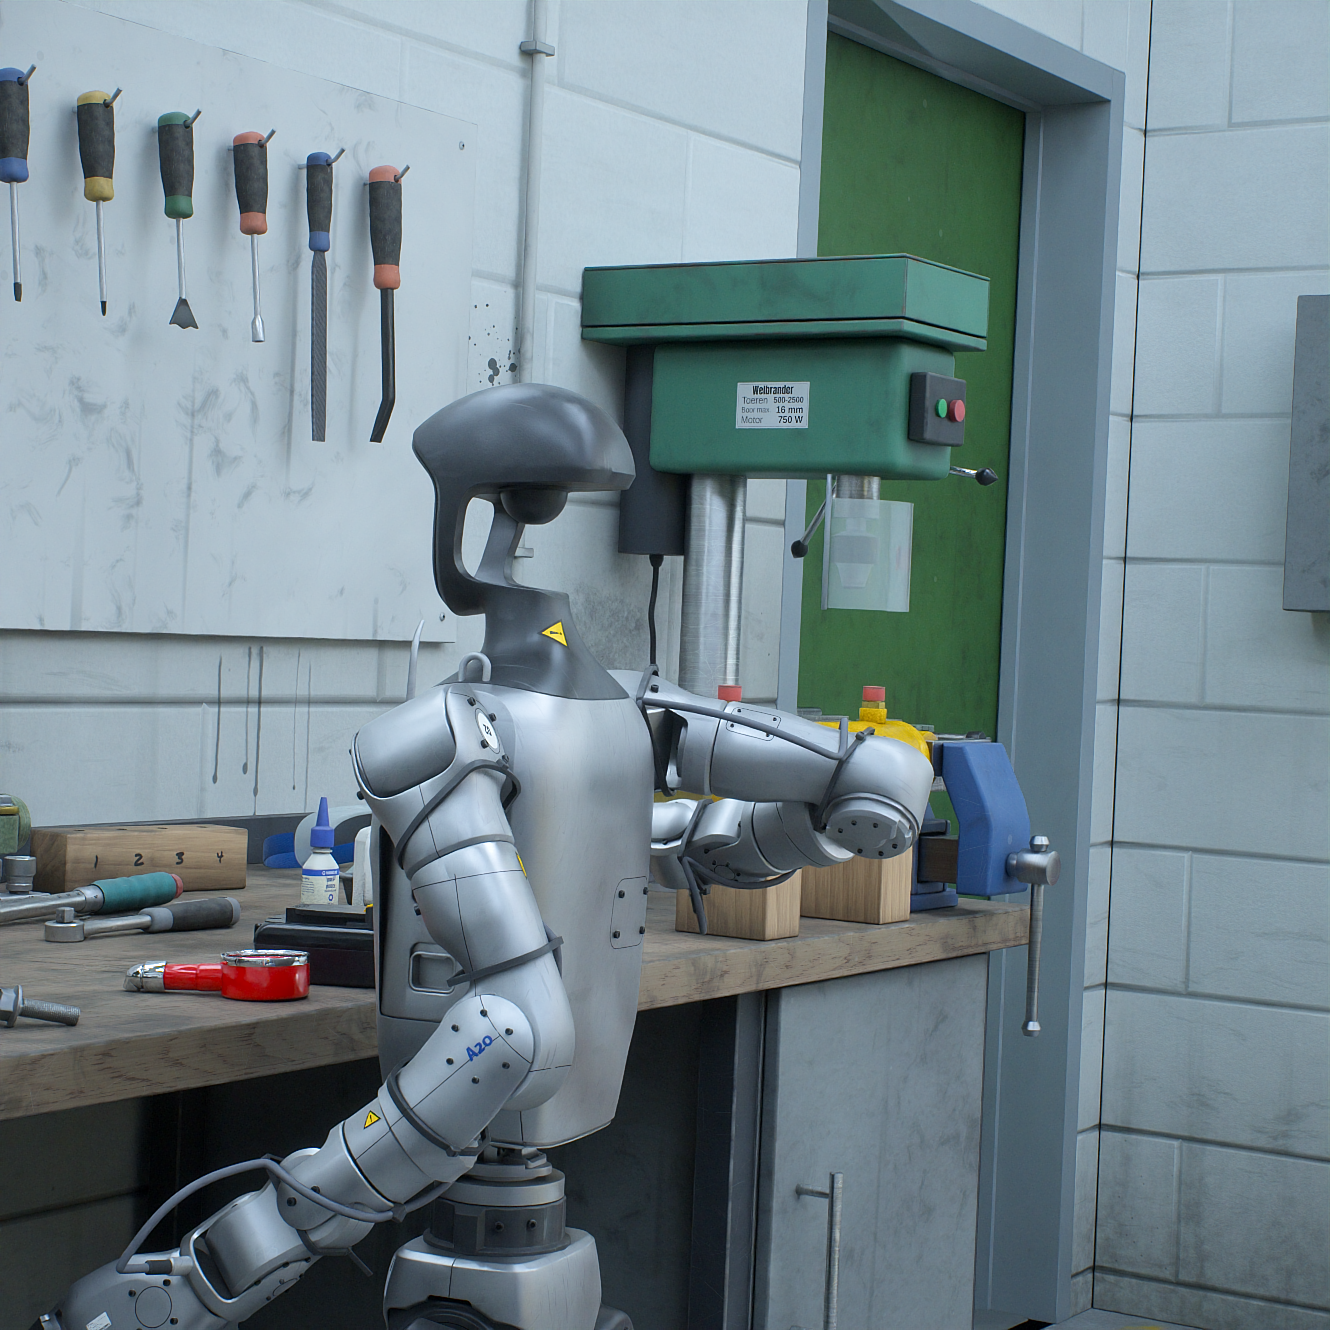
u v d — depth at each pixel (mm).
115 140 2685
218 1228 1595
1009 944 2769
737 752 1864
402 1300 1742
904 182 4424
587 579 3435
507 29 3246
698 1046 2478
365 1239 2684
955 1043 2726
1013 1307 4770
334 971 1978
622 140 3458
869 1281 2595
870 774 1848
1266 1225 4681
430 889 1596
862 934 2508
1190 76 4780
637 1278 2511
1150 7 4818
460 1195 1755
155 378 2745
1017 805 2703
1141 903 4810
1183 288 4782
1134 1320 4781
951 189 4563
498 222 3247
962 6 4219
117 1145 2777
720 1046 2416
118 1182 2781
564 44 3346
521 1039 1560
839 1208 2448
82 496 2668
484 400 1753
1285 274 4685
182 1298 1599
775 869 1945
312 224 2889
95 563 2686
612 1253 2526
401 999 1709
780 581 3835
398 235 2984
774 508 3813
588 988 1749
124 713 2758
